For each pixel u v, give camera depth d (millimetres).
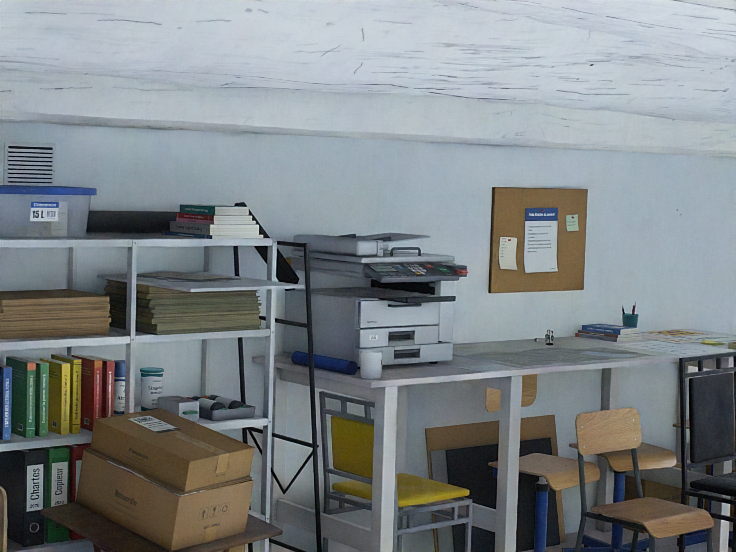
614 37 3609
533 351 6451
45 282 5409
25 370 4939
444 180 6556
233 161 5870
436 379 5572
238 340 5717
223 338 5902
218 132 5817
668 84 3882
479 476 6725
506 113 5070
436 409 6625
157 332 5145
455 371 5729
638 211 7353
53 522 5008
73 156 5441
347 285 6127
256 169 5940
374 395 5508
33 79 3993
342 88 3464
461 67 3439
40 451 4960
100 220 5401
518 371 5833
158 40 2923
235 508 4817
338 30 3134
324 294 5810
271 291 5446
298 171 6067
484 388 6797
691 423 6253
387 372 5641
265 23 3012
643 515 5651
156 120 4241
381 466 5454
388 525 5485
